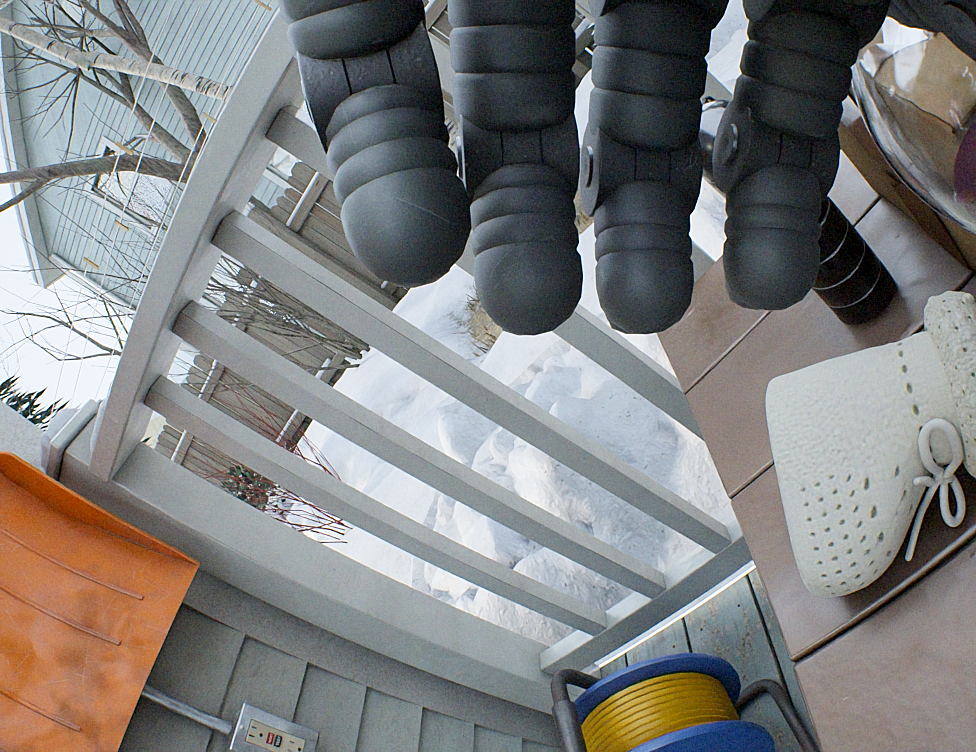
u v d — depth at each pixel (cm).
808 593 23.6
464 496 68.7
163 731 57.4
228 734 63.1
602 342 57.2
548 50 5.8
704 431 36.9
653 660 60.7
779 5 5.8
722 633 82.4
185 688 63.7
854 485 19.2
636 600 82.2
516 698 91.4
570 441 64.0
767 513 28.6
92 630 53.5
